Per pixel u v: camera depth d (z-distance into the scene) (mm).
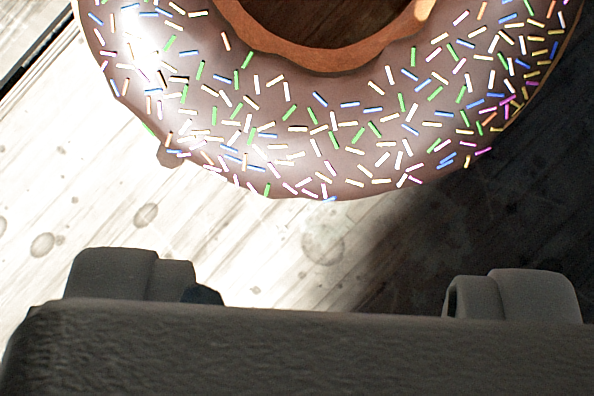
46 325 68
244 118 298
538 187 332
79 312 69
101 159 330
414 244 334
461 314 133
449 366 67
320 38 325
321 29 324
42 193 332
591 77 327
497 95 294
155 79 298
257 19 324
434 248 335
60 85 327
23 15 323
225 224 333
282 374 65
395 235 334
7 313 337
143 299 129
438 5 294
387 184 301
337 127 296
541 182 332
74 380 64
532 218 333
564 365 67
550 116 329
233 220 333
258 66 297
